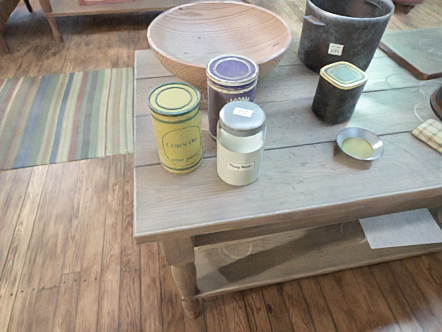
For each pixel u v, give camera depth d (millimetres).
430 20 2474
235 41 817
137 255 1097
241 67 518
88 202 1242
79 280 1034
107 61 1957
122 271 1058
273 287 1033
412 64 787
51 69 1882
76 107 1636
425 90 743
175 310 978
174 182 538
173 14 764
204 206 507
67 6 2026
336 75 600
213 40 820
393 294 1027
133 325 947
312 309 990
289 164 573
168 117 449
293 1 2673
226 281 844
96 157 1403
